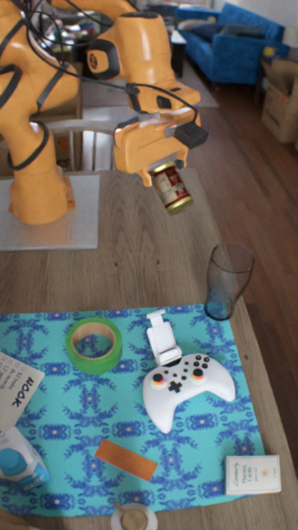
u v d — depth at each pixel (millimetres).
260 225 2201
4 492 484
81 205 1000
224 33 3418
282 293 1825
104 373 667
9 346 690
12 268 839
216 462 553
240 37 3315
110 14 683
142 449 566
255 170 2658
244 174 2607
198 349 716
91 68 642
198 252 911
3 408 593
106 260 875
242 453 565
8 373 645
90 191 1048
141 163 654
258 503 498
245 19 4093
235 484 508
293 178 2627
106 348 706
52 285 811
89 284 820
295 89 2686
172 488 518
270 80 2996
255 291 1827
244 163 2719
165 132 653
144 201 1045
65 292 799
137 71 580
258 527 467
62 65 733
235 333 748
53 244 887
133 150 631
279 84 2789
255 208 2319
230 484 508
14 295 783
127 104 3399
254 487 503
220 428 599
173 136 632
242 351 717
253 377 675
